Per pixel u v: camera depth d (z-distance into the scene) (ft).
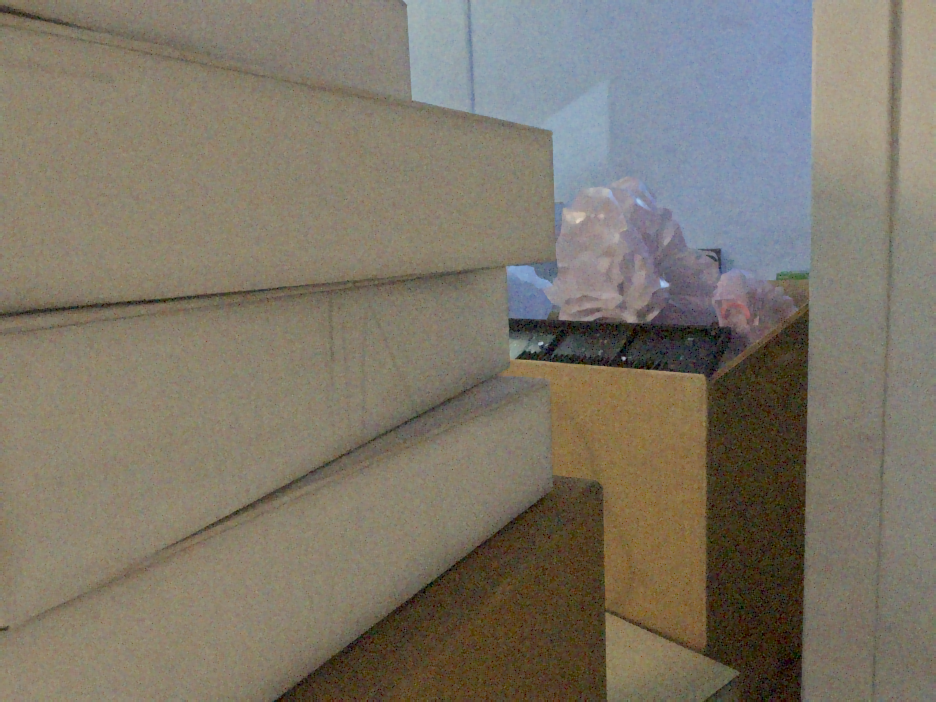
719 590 2.018
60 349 0.406
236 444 0.542
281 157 0.549
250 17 0.588
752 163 8.279
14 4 0.389
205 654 0.517
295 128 0.559
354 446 0.699
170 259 0.475
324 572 0.626
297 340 0.611
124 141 0.446
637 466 2.033
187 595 0.503
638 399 2.005
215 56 0.547
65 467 0.408
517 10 9.786
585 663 1.039
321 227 0.585
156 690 0.483
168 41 0.499
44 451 0.396
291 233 0.559
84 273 0.429
